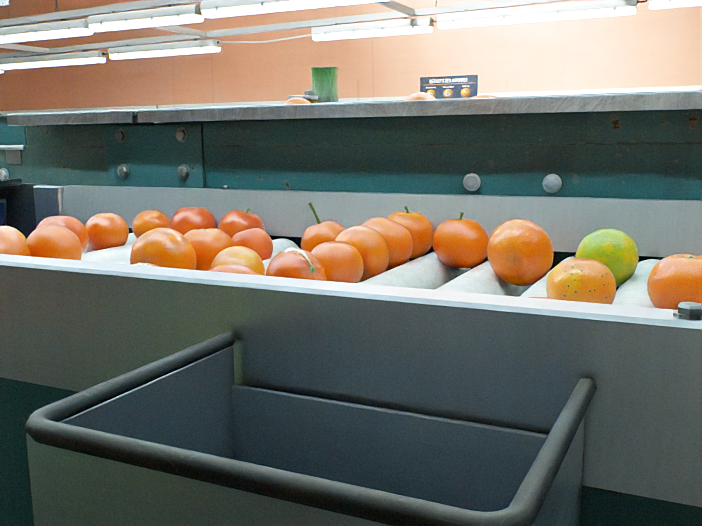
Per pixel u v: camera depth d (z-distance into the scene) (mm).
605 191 867
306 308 347
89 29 4796
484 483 313
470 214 856
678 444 283
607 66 5882
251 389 358
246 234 808
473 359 314
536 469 211
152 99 7888
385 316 329
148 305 389
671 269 550
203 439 345
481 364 313
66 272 411
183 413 330
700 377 276
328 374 347
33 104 8652
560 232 811
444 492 321
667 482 287
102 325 406
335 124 1005
